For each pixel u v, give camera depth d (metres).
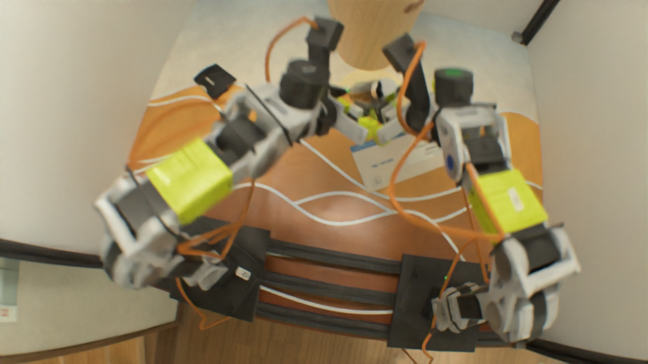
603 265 0.432
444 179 0.730
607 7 0.433
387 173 0.735
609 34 0.444
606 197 0.460
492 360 1.285
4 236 0.371
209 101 0.401
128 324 0.951
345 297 0.632
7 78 0.337
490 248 0.679
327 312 0.652
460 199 0.715
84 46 0.518
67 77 0.494
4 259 0.428
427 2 0.841
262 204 0.725
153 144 0.778
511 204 0.310
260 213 0.719
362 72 0.820
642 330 0.276
